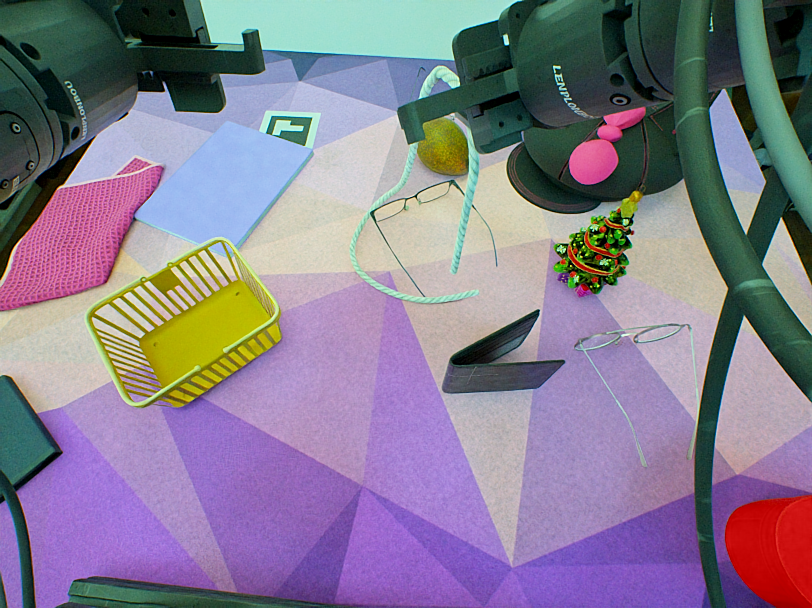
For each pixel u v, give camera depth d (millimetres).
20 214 1628
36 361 482
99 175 625
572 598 373
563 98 178
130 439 440
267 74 745
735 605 370
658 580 379
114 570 383
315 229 575
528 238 567
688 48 76
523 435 441
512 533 397
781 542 339
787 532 342
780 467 426
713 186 68
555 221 582
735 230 65
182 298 487
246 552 390
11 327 503
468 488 416
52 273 532
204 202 586
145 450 434
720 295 524
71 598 352
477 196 604
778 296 60
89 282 520
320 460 429
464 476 422
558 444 437
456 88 185
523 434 442
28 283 527
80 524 401
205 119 687
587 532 398
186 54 188
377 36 740
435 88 725
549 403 458
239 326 500
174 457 431
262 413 453
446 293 525
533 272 541
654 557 388
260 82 734
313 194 606
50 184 1726
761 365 479
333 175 625
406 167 433
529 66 182
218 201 587
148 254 555
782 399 460
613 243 442
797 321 58
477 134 215
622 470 424
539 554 389
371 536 396
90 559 387
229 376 473
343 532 398
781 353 58
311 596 374
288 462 428
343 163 637
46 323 506
